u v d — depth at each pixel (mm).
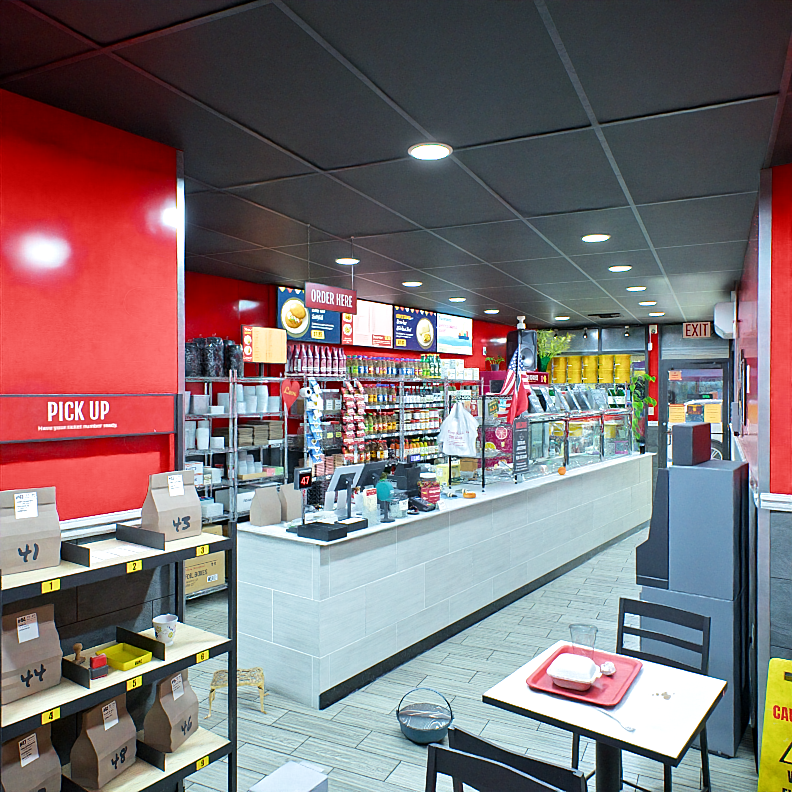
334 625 3723
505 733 3385
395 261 5120
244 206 3611
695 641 3248
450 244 4547
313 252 4810
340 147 2738
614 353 10222
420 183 3210
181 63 2038
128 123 2495
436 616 4558
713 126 2531
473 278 5932
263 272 5596
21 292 2266
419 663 4246
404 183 3210
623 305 7841
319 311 6706
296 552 3732
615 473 7491
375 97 2270
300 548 3713
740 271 5626
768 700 2773
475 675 4068
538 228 4110
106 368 2509
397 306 7763
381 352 7671
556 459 7785
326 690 3671
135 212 2602
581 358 10090
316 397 6141
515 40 1906
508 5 1734
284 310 6321
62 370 2377
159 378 2690
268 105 2335
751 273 3907
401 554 4228
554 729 3426
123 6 1743
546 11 1753
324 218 3862
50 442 2345
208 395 5344
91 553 2267
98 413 2432
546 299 7310
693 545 3248
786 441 2964
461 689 3879
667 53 1984
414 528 4342
